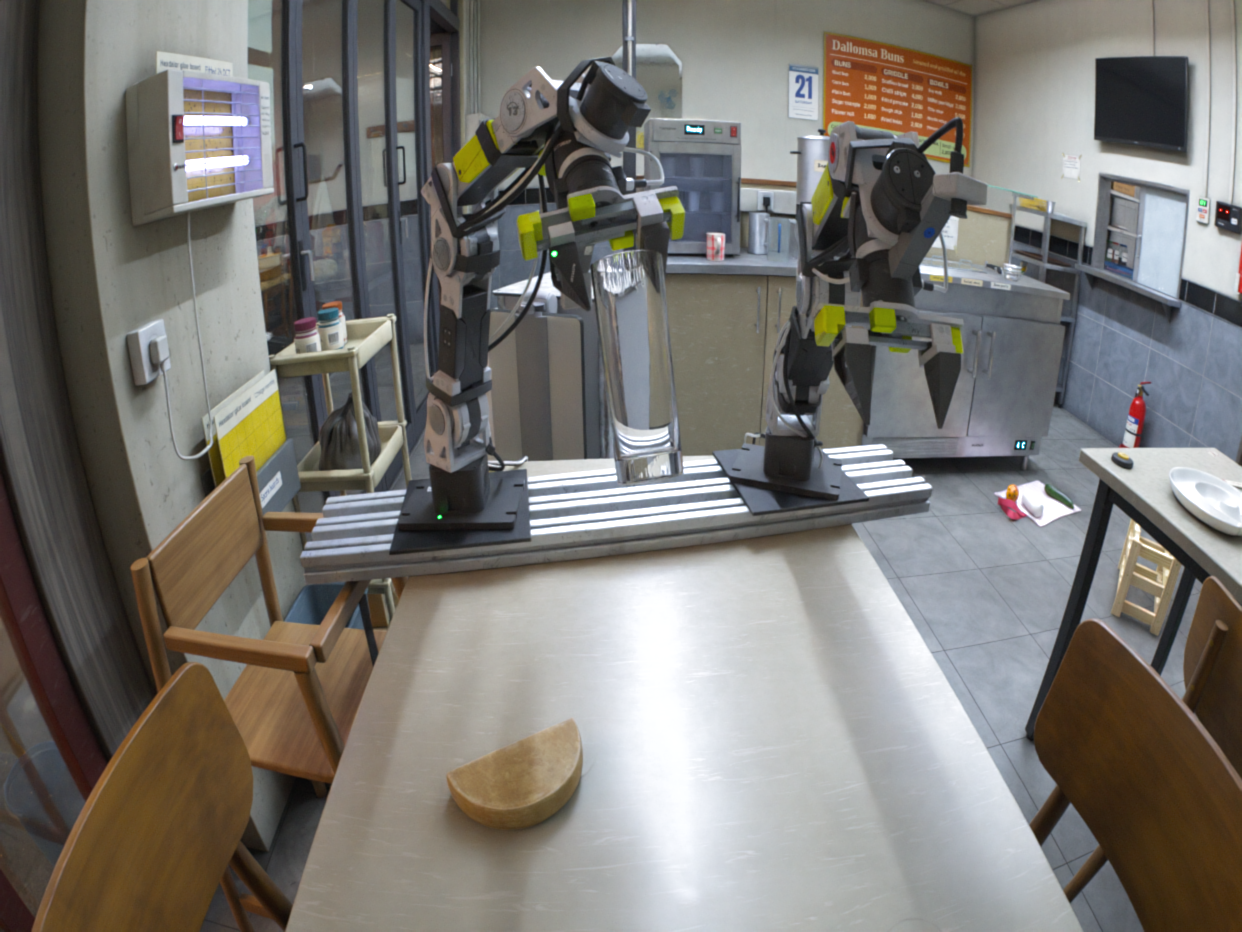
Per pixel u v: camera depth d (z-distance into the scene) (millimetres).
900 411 2756
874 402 2732
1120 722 561
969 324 2622
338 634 785
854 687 660
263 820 1199
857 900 440
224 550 893
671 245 2627
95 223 695
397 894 442
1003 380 2732
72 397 778
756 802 537
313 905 418
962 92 4636
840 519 959
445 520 859
